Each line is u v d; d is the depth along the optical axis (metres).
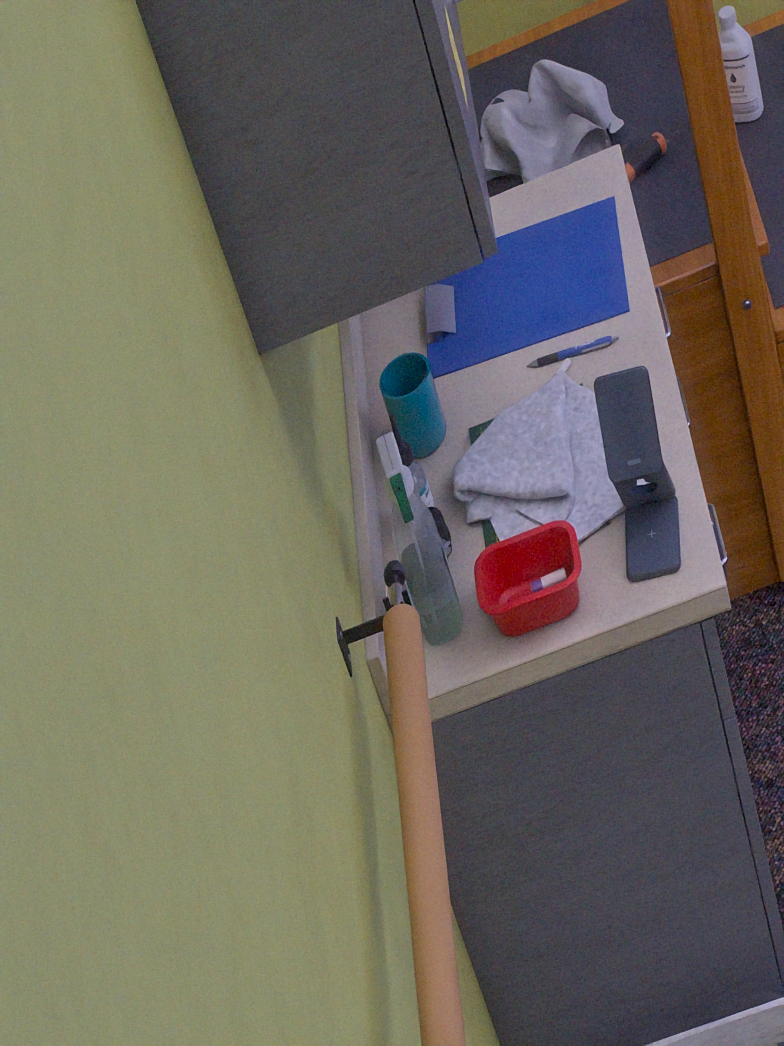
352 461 2.875
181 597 1.758
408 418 2.914
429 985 2.117
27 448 1.424
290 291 2.333
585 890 2.893
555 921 2.922
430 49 2.190
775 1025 2.986
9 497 1.361
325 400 2.788
